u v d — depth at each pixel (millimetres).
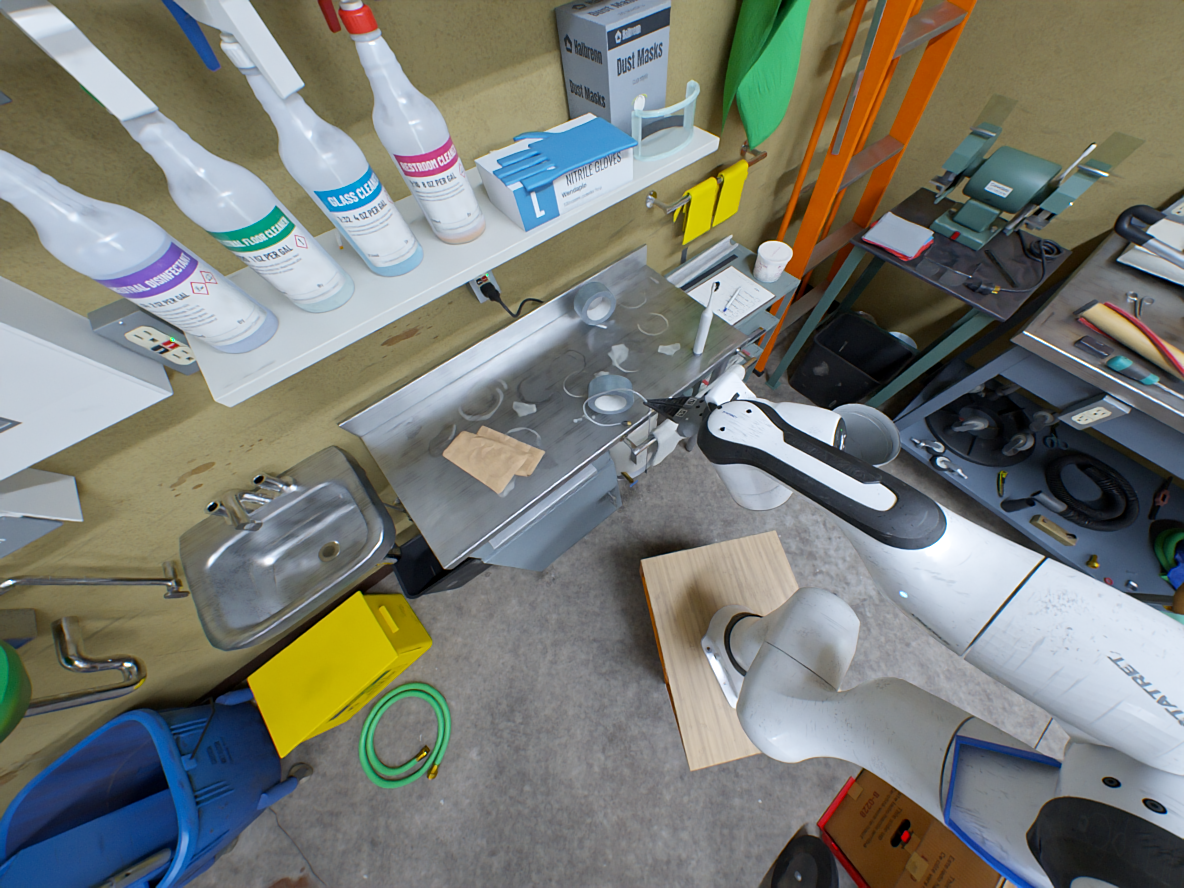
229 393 446
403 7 471
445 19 503
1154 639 206
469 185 513
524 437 852
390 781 1240
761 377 1956
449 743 1292
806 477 327
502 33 552
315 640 1225
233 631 706
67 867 770
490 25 537
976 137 962
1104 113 1046
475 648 1422
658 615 842
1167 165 1024
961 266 1063
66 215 320
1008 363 1044
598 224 939
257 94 349
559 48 613
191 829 905
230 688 1377
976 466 1489
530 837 1177
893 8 830
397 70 392
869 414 1472
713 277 1265
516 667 1389
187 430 658
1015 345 1015
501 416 879
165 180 446
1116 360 867
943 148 1339
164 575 842
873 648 1383
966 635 259
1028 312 1431
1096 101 1043
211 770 1027
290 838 1193
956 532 274
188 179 349
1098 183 1131
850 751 389
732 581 871
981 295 1009
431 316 815
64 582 647
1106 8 946
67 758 970
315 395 769
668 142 673
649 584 873
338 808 1222
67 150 390
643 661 1386
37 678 818
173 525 770
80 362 436
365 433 864
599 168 565
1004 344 1588
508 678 1374
